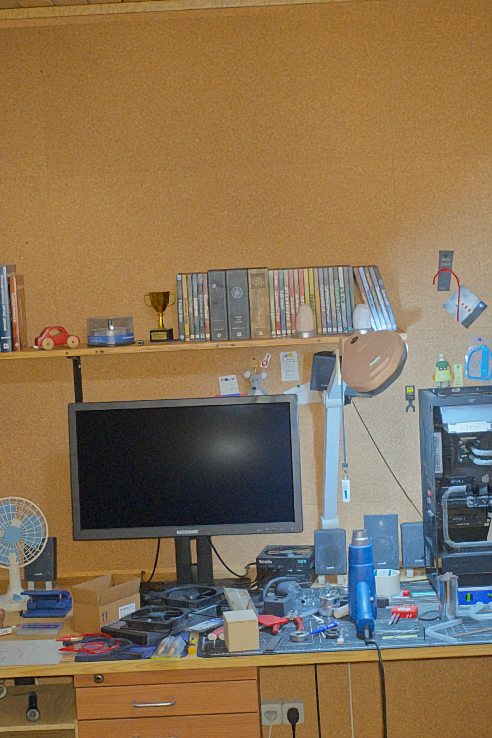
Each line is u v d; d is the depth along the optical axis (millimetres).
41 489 4383
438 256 4304
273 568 4111
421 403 4020
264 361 4337
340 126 4266
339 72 4249
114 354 4339
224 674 3566
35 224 4299
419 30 4236
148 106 4262
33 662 3553
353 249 4303
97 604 3740
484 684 4440
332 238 4300
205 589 3959
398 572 4004
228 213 4294
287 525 3962
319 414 4355
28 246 4306
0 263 4312
